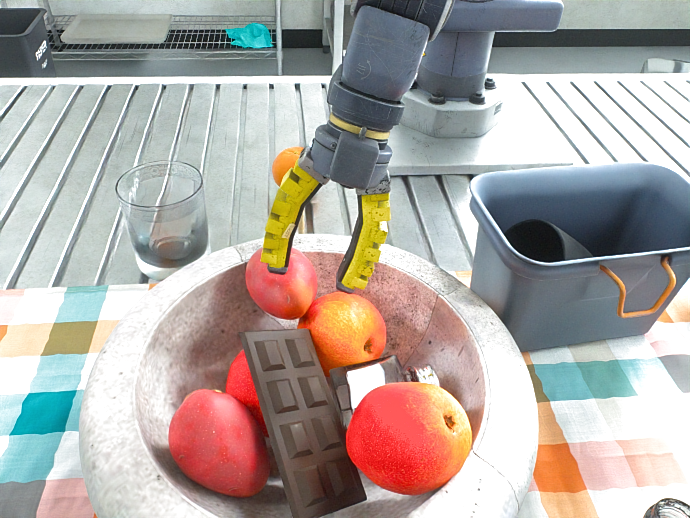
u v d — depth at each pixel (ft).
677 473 1.517
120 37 8.495
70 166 2.602
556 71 9.873
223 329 1.623
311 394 1.333
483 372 1.362
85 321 1.852
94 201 2.355
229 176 2.531
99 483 1.137
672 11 10.569
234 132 2.832
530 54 10.430
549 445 1.566
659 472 1.517
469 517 1.098
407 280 1.625
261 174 2.553
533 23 2.482
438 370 1.538
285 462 1.203
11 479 1.442
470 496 1.132
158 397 1.396
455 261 2.146
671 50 10.832
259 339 1.340
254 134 2.824
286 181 1.183
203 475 1.204
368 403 1.182
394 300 1.668
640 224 1.904
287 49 10.208
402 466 1.102
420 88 2.780
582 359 1.803
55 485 1.433
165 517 1.080
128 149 2.675
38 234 2.243
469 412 1.378
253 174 2.550
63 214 2.282
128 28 9.004
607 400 1.688
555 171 1.793
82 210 2.313
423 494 1.254
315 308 1.493
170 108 3.003
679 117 3.129
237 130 2.849
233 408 1.243
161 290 1.541
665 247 1.799
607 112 3.145
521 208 1.805
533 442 1.251
